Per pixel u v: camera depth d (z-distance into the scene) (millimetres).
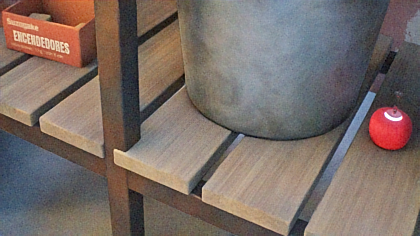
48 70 588
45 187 820
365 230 411
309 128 494
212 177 456
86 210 784
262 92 467
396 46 1006
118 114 460
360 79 500
